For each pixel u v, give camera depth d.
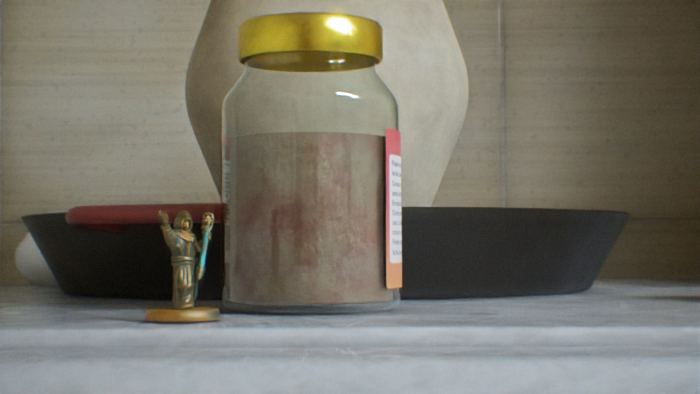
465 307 0.470
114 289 0.566
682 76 0.934
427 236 0.522
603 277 0.928
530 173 0.932
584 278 0.605
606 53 0.936
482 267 0.541
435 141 0.637
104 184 0.935
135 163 0.935
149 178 0.935
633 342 0.350
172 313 0.376
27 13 0.941
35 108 0.938
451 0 0.939
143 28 0.940
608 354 0.304
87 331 0.354
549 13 0.937
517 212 0.535
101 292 0.576
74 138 0.937
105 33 0.940
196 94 0.641
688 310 0.444
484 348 0.322
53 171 0.936
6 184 0.935
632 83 0.934
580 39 0.936
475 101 0.935
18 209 0.934
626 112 0.933
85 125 0.937
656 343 0.350
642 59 0.935
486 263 0.541
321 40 0.424
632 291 0.638
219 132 0.632
